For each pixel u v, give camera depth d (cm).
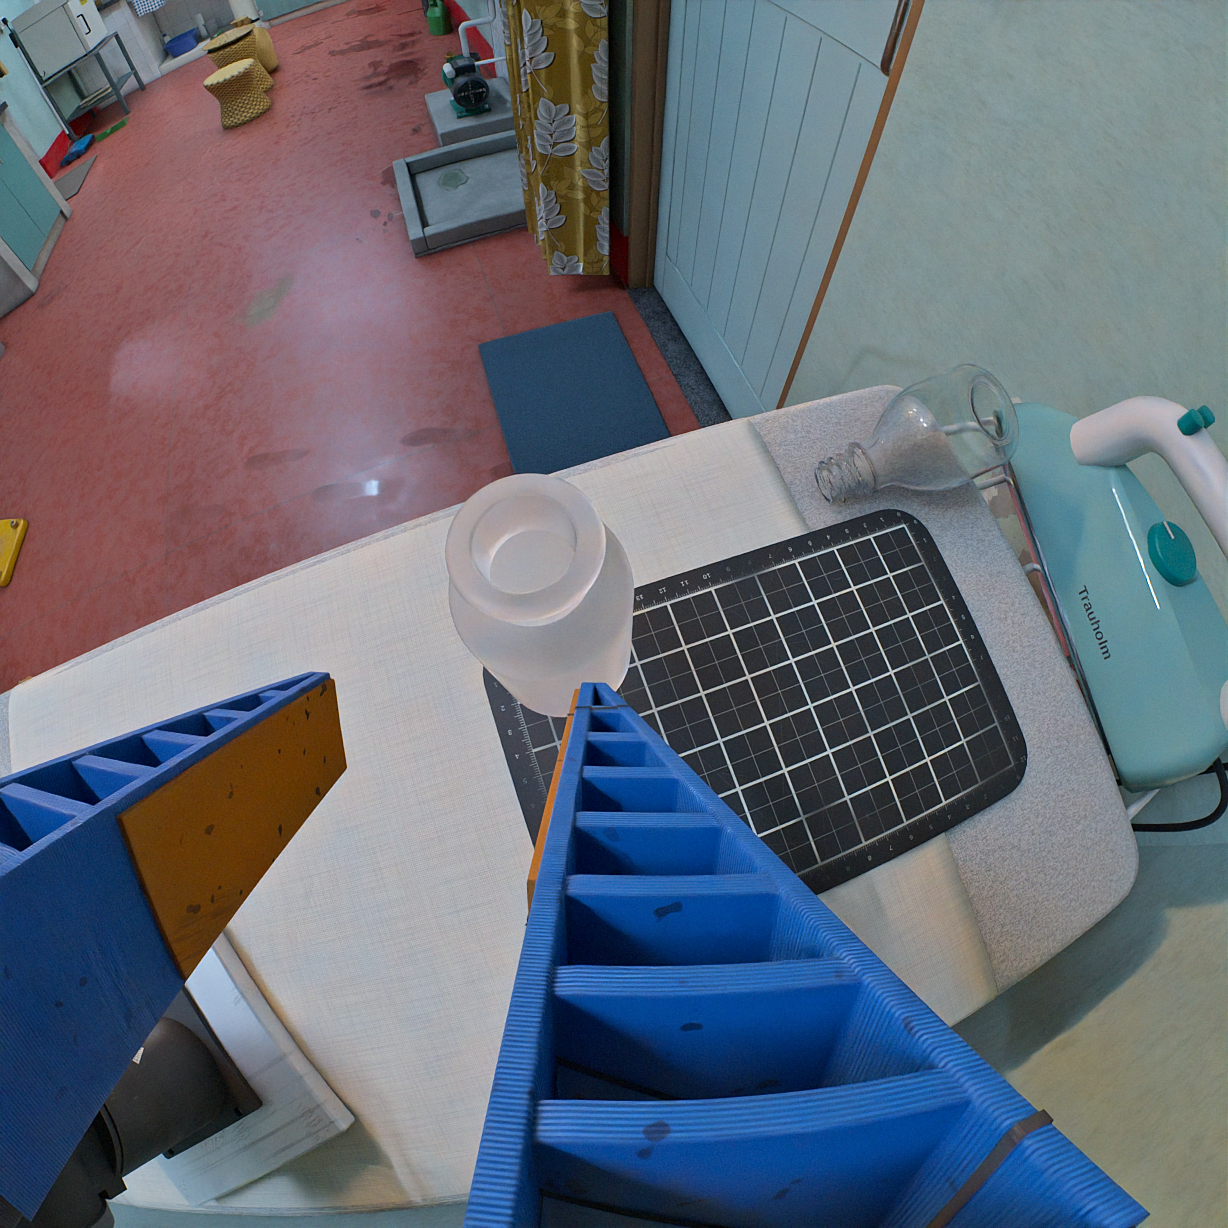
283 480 134.5
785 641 30.2
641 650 30.0
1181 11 14.8
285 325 153.3
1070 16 22.4
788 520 32.8
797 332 96.6
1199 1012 19.7
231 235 172.8
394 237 166.1
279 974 24.2
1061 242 35.5
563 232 132.5
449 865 26.6
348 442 138.0
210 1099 18.8
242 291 160.3
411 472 134.8
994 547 32.6
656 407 140.0
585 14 78.8
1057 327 40.0
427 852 26.8
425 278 158.2
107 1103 13.1
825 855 26.6
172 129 221.5
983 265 44.8
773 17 59.9
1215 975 21.4
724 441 34.5
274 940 24.8
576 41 84.5
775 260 93.2
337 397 142.9
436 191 173.4
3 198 141.3
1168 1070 17.5
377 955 24.9
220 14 275.1
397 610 30.8
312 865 26.3
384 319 152.5
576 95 96.5
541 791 27.6
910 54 38.3
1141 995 24.9
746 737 28.6
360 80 219.6
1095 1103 18.9
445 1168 21.0
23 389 151.9
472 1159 21.3
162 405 144.5
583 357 145.9
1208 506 21.9
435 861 26.6
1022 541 54.0
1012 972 24.4
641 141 110.8
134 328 157.8
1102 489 28.7
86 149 228.6
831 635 30.3
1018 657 30.3
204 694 29.0
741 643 30.2
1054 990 31.9
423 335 149.9
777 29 60.9
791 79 64.9
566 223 129.9
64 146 229.3
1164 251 27.0
